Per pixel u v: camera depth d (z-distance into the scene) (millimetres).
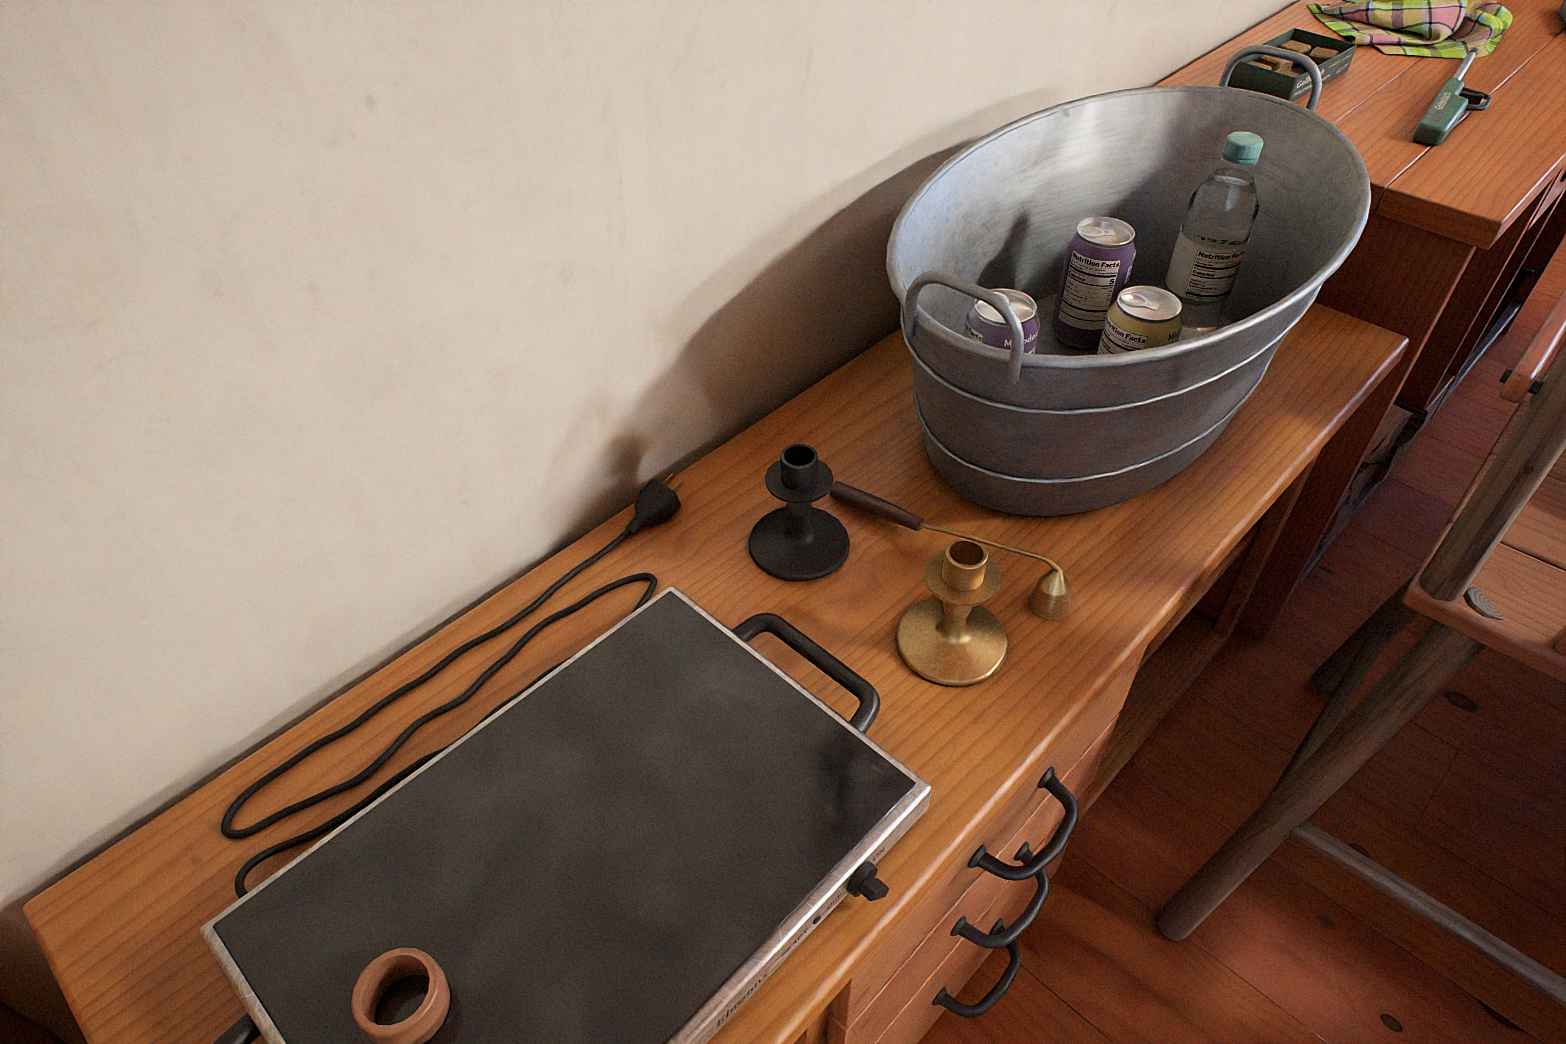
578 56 660
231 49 511
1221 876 1093
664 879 608
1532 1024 1123
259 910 598
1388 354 1046
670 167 766
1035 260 1076
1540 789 1329
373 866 617
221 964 581
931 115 978
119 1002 602
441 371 704
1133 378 729
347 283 620
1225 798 1327
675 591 778
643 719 690
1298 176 987
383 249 627
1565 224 1890
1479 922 1205
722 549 861
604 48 671
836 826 631
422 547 773
